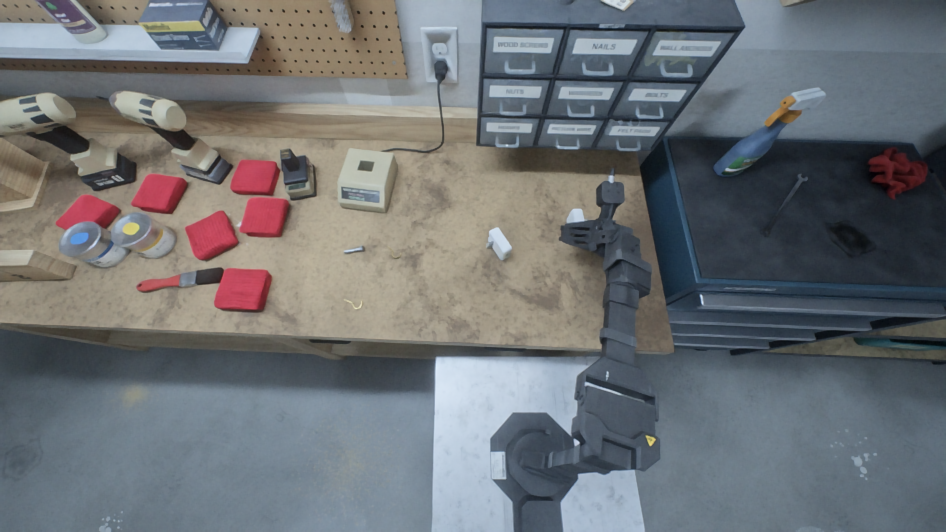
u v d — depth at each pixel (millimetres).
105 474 1424
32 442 1473
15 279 778
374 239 819
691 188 826
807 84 764
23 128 699
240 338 1428
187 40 632
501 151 918
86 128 943
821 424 1471
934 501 1361
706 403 1508
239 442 1466
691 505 1363
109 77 830
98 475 1423
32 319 751
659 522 1343
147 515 1368
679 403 1509
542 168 895
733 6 528
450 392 827
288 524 1352
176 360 1601
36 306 762
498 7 532
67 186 887
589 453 411
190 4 619
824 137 904
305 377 1566
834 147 869
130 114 691
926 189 818
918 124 852
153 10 613
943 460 1415
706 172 843
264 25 673
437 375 843
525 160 905
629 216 837
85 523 1359
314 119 875
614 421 407
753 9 629
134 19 674
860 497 1368
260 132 927
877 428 1463
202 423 1496
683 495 1377
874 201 807
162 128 703
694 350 1596
